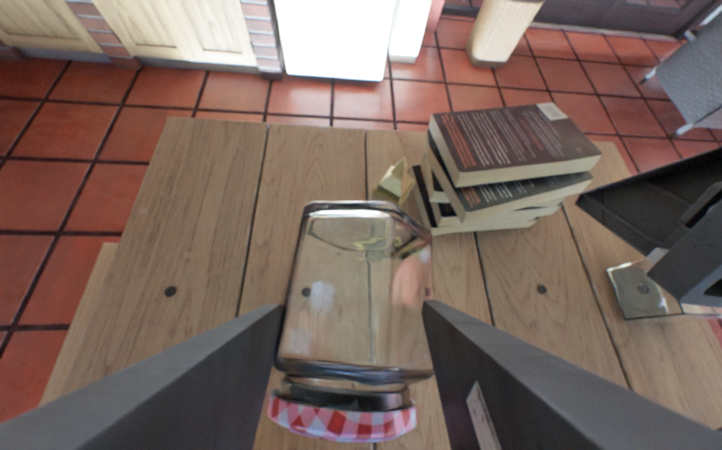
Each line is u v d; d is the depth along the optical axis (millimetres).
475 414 69
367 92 1624
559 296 399
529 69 1889
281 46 1546
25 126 1288
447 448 308
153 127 1358
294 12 1270
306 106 1525
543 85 1829
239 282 361
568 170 331
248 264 372
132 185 1215
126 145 1298
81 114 1346
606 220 195
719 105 1493
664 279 135
